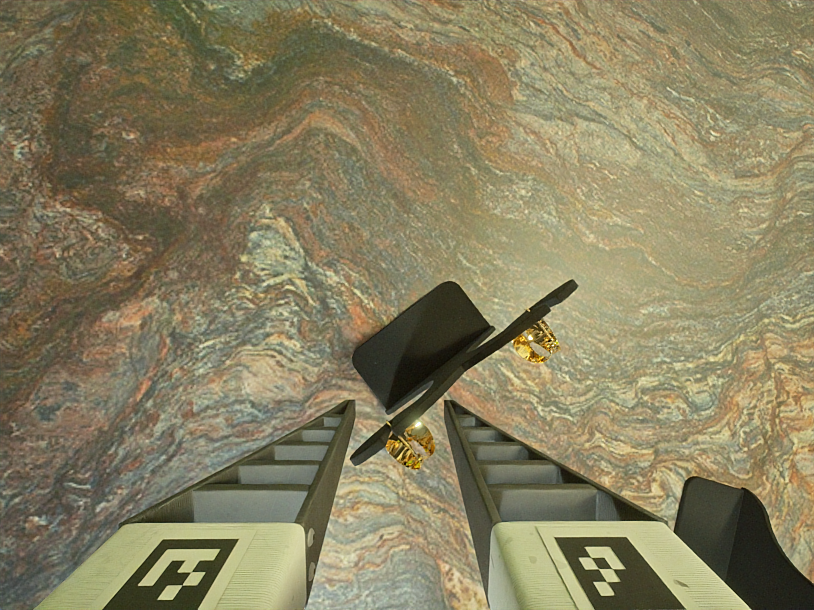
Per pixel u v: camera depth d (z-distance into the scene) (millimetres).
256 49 231
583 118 252
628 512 73
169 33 226
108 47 222
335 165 232
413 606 220
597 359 242
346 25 239
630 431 241
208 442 214
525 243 242
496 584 63
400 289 231
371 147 235
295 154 230
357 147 234
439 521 225
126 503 207
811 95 273
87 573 55
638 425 242
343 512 219
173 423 213
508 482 90
